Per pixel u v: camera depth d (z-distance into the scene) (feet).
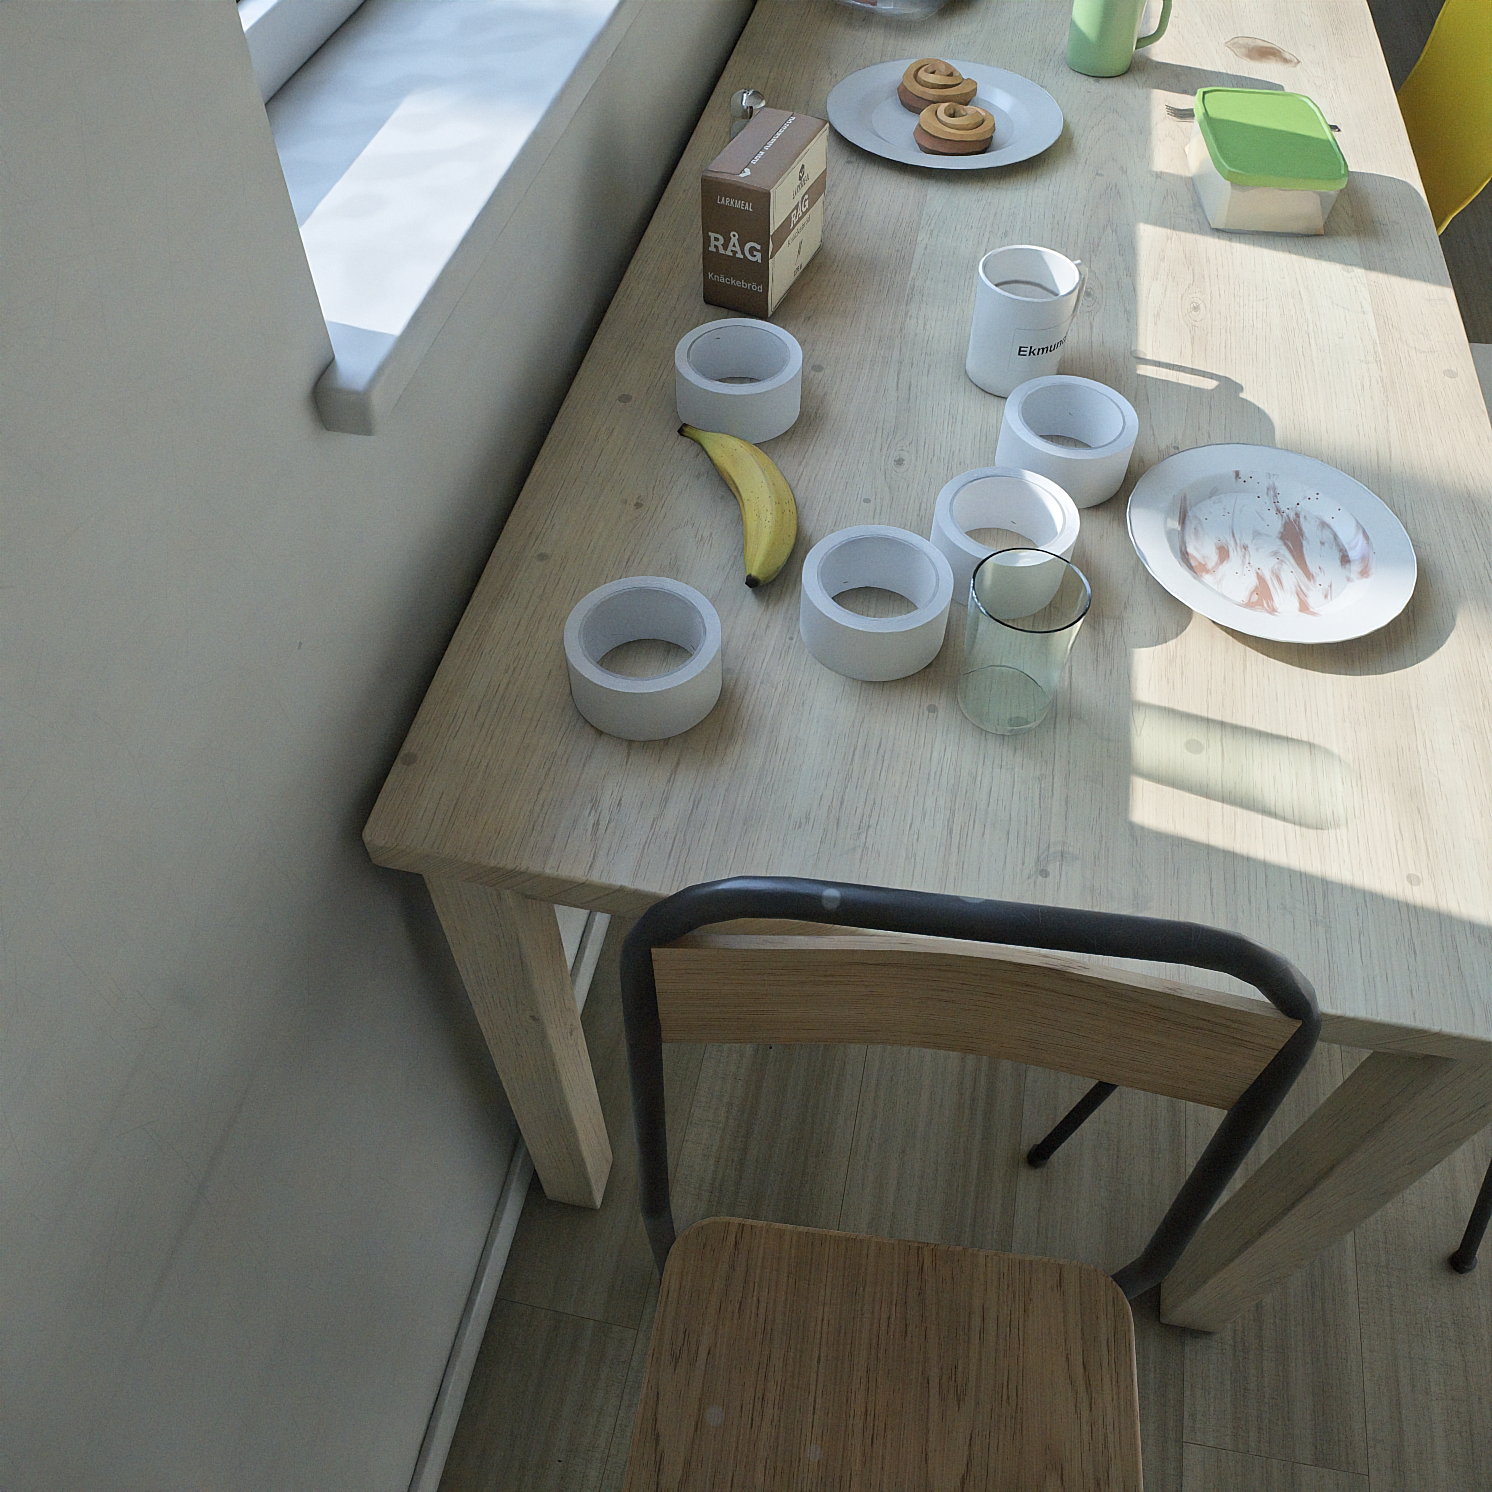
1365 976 2.331
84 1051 1.772
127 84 1.519
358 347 2.196
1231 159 3.797
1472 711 2.728
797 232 3.571
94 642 1.655
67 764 1.639
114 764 1.742
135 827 1.817
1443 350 3.557
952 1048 2.470
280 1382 2.638
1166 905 2.423
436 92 2.795
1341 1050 4.816
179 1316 2.159
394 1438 3.487
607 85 3.418
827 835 2.517
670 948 2.176
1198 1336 4.177
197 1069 2.103
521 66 2.876
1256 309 3.663
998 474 2.948
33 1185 1.695
